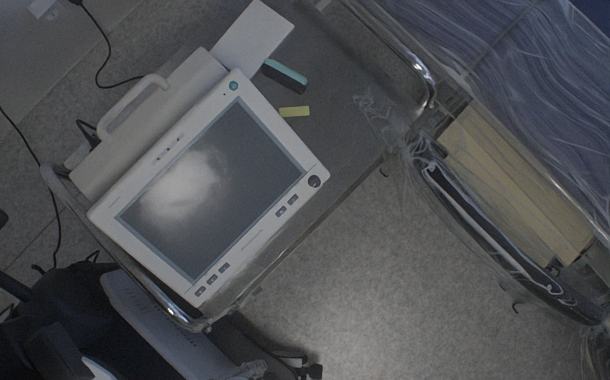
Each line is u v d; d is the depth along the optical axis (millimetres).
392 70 1913
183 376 1242
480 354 1810
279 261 1652
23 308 1080
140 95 1218
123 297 1296
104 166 1067
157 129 1079
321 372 1699
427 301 1830
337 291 1834
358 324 1823
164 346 1248
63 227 1859
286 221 1151
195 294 1089
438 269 1841
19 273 1842
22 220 1862
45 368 777
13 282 1051
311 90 1218
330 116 1211
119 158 1070
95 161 1074
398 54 1095
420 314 1825
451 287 1834
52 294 1081
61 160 1884
